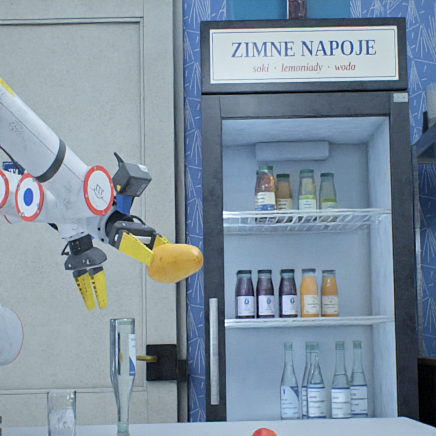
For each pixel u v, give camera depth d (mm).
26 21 3527
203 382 3484
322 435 2278
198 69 3572
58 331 3452
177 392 3462
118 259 3474
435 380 3067
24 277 3466
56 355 3446
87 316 3458
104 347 3450
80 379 3440
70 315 3457
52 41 3534
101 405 3420
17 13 3526
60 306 3459
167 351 3421
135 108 3518
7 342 2367
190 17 3587
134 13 3531
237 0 3077
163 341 3440
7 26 3536
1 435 2462
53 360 3444
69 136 3507
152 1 3535
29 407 3417
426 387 3198
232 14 3083
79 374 3441
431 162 3421
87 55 3531
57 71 3525
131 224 2009
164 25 3528
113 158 3503
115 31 3539
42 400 3419
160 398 3424
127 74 3527
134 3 3534
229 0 3179
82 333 3453
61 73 3525
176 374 3416
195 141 3551
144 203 3480
